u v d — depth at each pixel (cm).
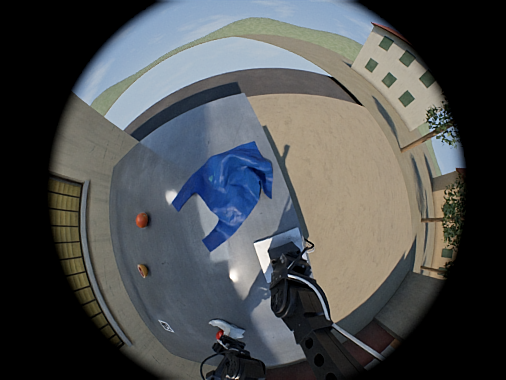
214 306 23.6
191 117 40.8
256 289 25.9
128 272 22.5
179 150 36.5
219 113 40.6
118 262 22.7
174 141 37.8
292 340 17.8
